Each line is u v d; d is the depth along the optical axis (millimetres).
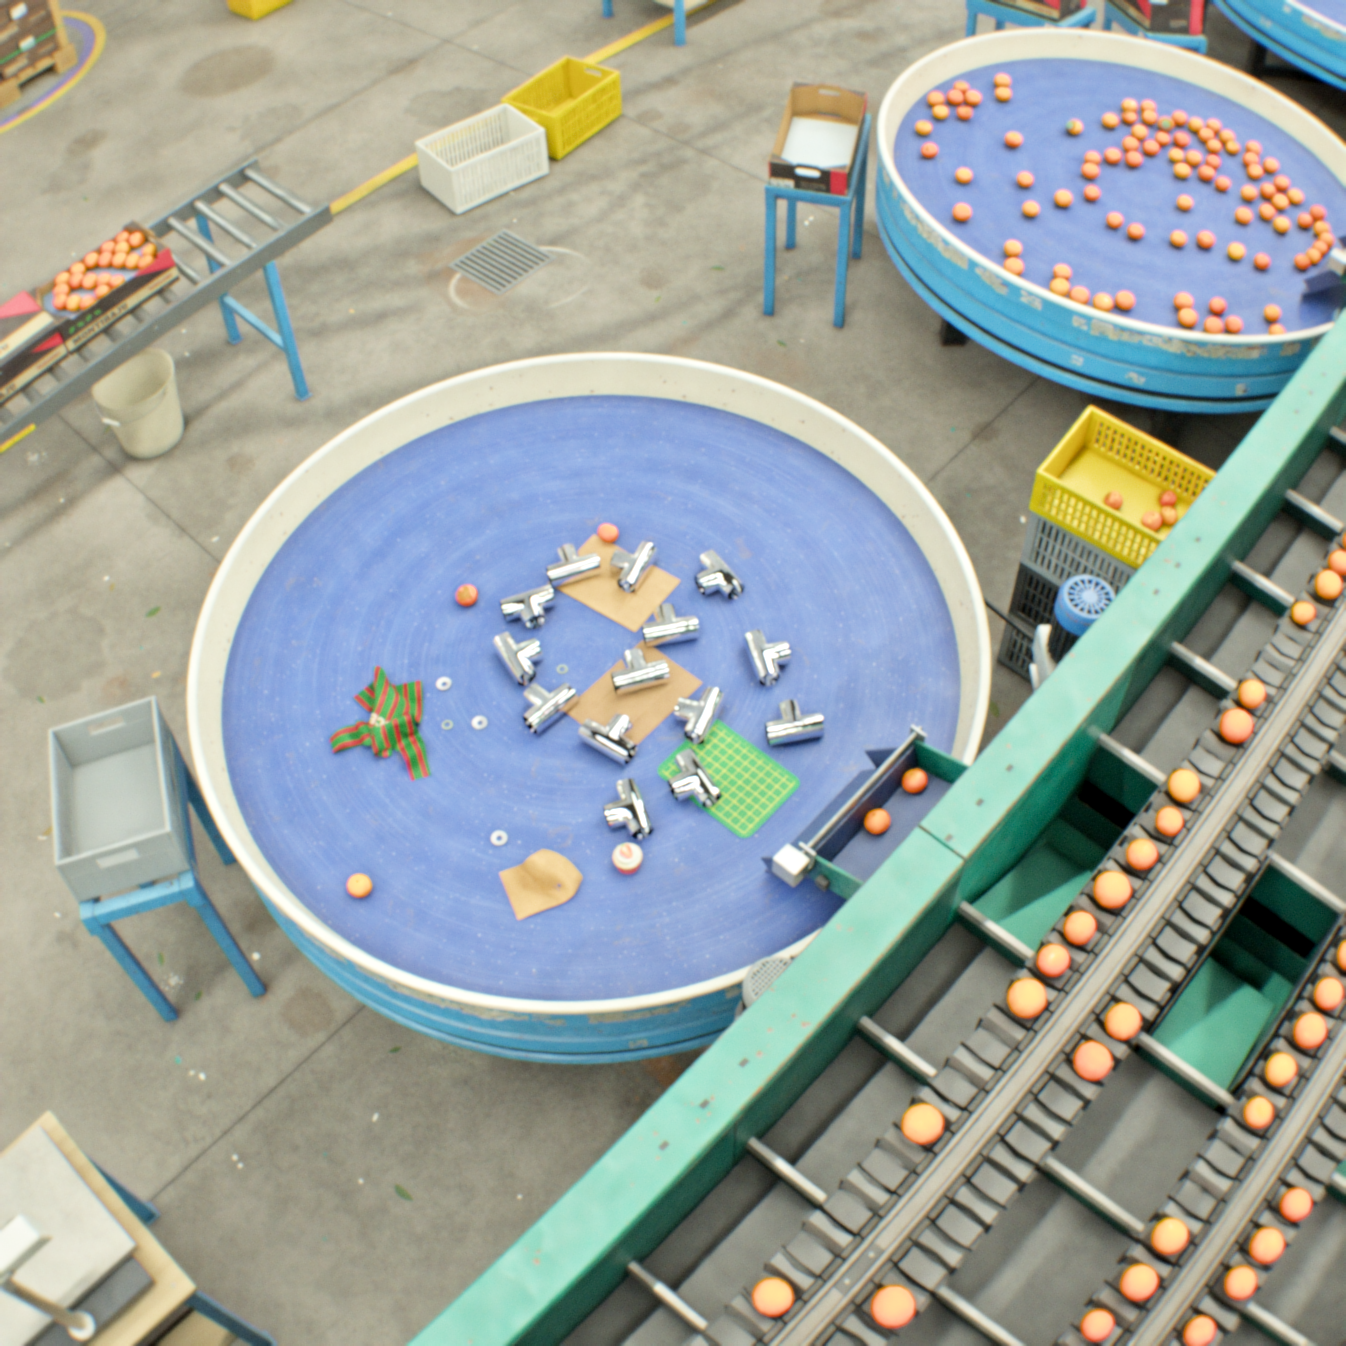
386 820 3551
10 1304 2752
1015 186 5070
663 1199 2197
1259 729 2751
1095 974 2444
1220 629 3135
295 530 4130
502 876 3448
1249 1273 2061
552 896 3411
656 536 4073
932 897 2450
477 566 4026
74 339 4748
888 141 5162
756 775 3600
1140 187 5087
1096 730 2829
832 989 2353
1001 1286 2303
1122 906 2531
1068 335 4574
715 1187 2442
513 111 6402
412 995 3220
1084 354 4604
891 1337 2096
